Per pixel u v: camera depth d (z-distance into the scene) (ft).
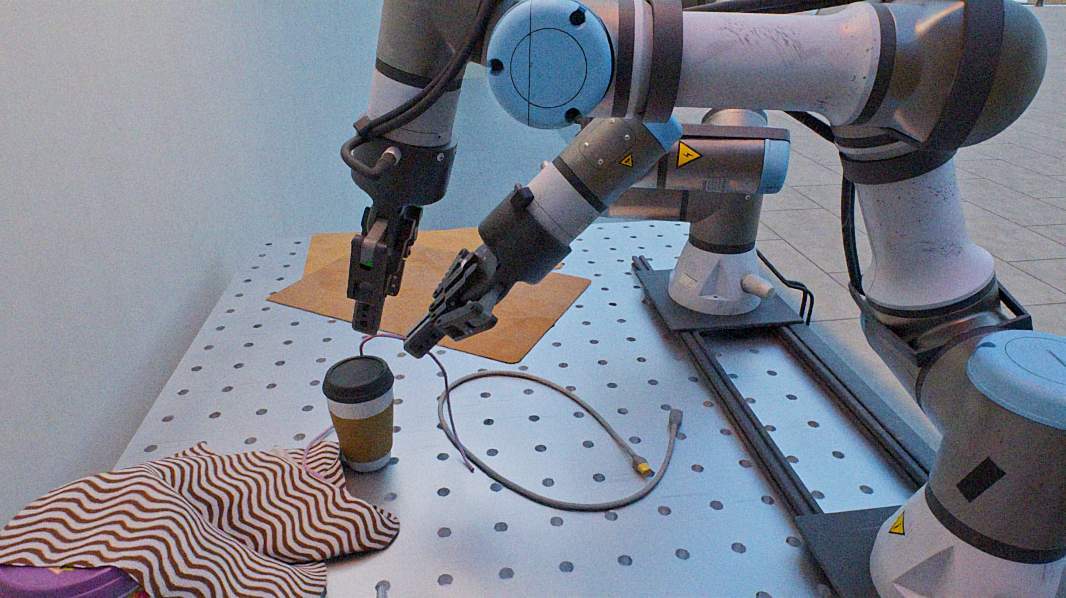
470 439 2.289
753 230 2.837
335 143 8.519
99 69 2.601
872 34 1.068
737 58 1.099
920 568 1.517
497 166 16.023
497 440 2.284
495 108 22.295
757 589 1.741
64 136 2.327
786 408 2.449
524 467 2.163
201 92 3.736
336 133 8.655
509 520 1.958
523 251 1.814
